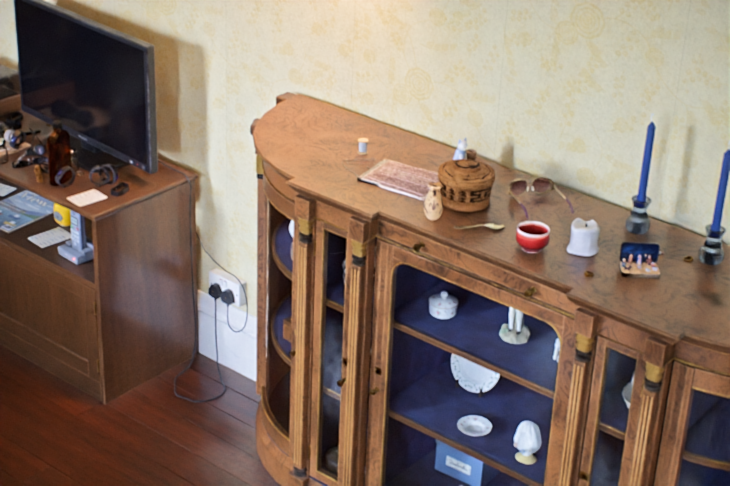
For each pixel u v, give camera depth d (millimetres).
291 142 4102
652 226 3720
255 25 4502
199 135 4849
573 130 3863
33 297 4964
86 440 4701
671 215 3755
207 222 4975
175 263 4940
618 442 3831
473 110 4059
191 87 4793
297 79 4464
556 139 3909
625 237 3656
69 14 4767
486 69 3982
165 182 4791
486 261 3571
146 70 4558
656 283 3444
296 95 4427
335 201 3775
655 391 3326
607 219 3745
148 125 4643
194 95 4797
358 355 3943
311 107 4345
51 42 4881
